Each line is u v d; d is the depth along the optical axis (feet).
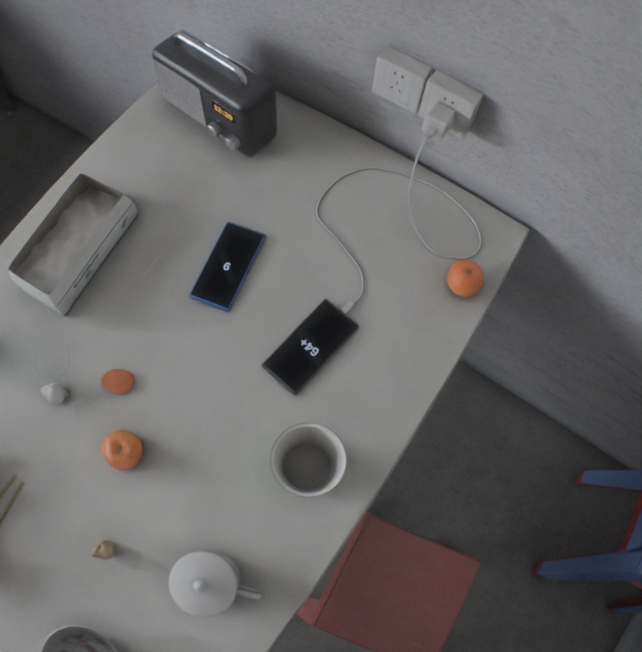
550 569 4.506
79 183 3.153
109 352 2.962
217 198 3.312
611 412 4.500
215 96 3.020
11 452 2.746
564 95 2.381
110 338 2.990
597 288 3.375
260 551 2.620
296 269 3.156
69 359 2.941
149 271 3.135
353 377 2.943
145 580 2.546
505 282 3.986
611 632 4.517
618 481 4.316
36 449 2.759
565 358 4.297
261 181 3.360
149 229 3.232
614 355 3.825
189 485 2.727
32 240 2.981
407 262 3.186
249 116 3.008
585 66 2.166
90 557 2.573
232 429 2.834
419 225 3.275
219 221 3.256
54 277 2.974
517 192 3.155
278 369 2.919
